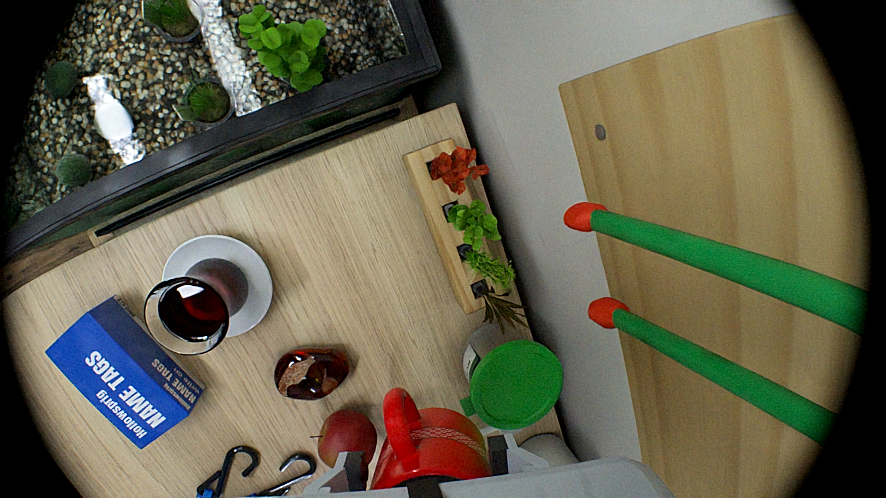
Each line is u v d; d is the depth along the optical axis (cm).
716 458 19.5
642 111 15.9
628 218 13.1
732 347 15.9
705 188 14.3
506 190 40.0
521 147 32.5
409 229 38.6
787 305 12.4
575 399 45.7
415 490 15.7
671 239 11.0
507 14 25.6
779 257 12.1
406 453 19.9
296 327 38.3
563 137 25.7
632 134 17.1
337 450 35.7
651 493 13.4
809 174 10.0
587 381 39.5
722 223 14.1
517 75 28.1
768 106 10.4
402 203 37.9
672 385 21.7
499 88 31.8
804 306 7.2
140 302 34.5
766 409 9.2
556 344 44.6
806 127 9.5
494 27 28.1
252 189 34.6
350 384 41.0
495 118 35.2
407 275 39.7
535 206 34.7
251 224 35.3
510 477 16.2
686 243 10.5
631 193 18.9
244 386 38.5
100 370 30.2
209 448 39.1
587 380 39.4
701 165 14.0
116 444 36.7
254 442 40.1
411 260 39.4
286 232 36.1
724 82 11.6
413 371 42.3
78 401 34.9
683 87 13.3
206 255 34.3
